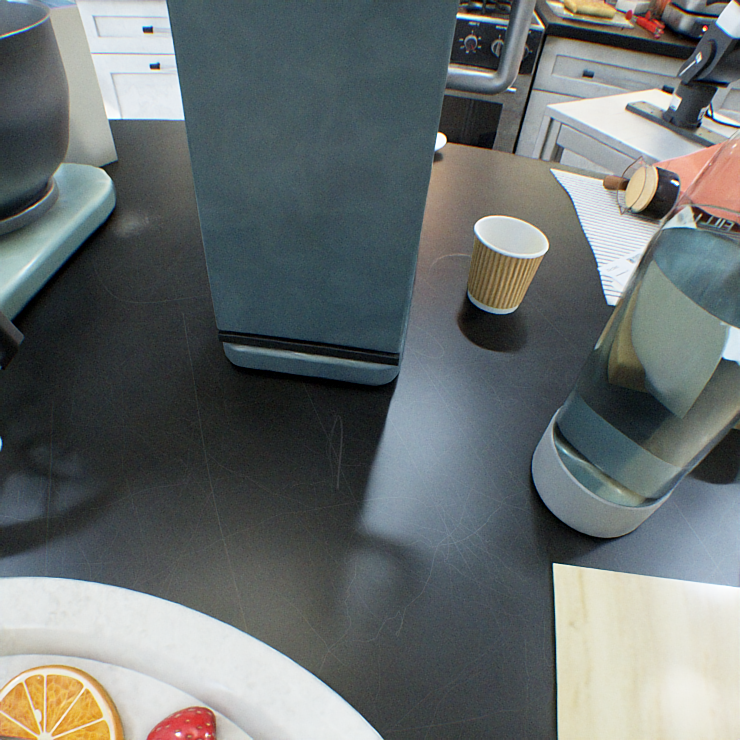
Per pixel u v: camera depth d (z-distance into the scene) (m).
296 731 0.220
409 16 0.179
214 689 0.234
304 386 0.367
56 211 0.443
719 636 0.270
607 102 0.826
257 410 0.353
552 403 0.372
